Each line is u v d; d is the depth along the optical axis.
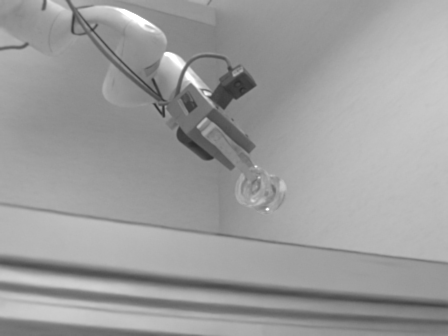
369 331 0.429
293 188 2.256
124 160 2.707
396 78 1.821
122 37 1.028
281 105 2.441
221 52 3.095
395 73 1.829
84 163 2.623
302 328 0.409
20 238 0.348
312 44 2.300
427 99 1.683
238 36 2.937
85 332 0.371
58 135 2.623
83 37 2.866
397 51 1.835
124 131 2.763
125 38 1.020
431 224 1.591
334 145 2.063
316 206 2.100
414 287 0.447
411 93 1.748
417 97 1.722
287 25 2.505
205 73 3.078
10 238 0.345
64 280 0.359
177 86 1.018
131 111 2.818
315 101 2.217
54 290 0.356
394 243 1.710
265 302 0.406
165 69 1.081
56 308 0.350
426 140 1.661
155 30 1.032
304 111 2.275
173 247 0.384
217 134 0.945
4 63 2.646
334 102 2.105
